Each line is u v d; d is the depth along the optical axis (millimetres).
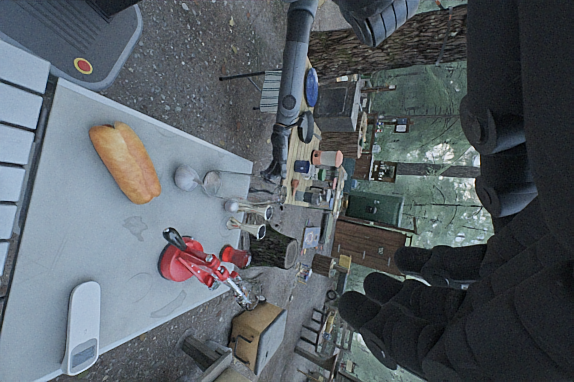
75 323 314
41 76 268
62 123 292
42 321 303
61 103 288
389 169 6795
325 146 3985
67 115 295
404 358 62
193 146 496
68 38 649
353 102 1304
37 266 290
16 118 255
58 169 295
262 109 1243
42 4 592
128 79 1018
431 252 99
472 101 64
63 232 309
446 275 88
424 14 1850
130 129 334
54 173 292
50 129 282
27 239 278
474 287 65
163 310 486
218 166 580
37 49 597
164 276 463
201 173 529
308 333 5636
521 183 69
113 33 747
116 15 747
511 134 60
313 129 1364
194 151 500
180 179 436
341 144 3838
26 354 293
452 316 69
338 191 3784
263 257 2189
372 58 2098
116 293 388
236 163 649
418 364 58
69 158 304
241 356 2013
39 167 279
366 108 6930
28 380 299
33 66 261
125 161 328
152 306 459
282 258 2090
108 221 360
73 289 322
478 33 51
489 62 52
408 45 1908
